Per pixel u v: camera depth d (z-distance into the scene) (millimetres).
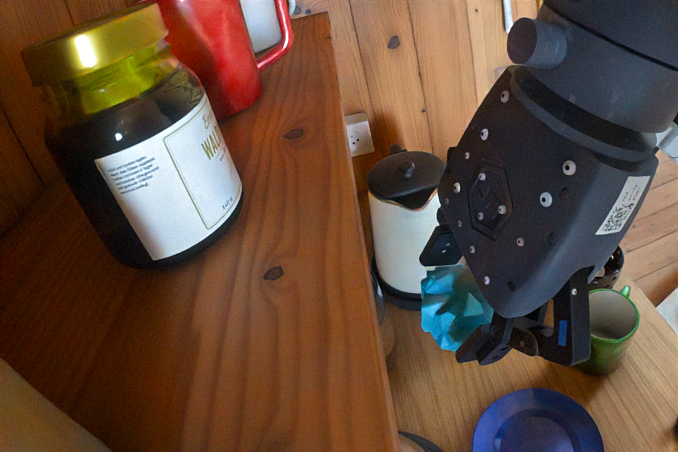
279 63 371
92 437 66
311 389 90
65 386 92
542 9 160
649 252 1395
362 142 780
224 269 138
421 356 489
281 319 114
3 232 178
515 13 769
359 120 774
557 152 151
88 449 57
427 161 576
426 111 823
